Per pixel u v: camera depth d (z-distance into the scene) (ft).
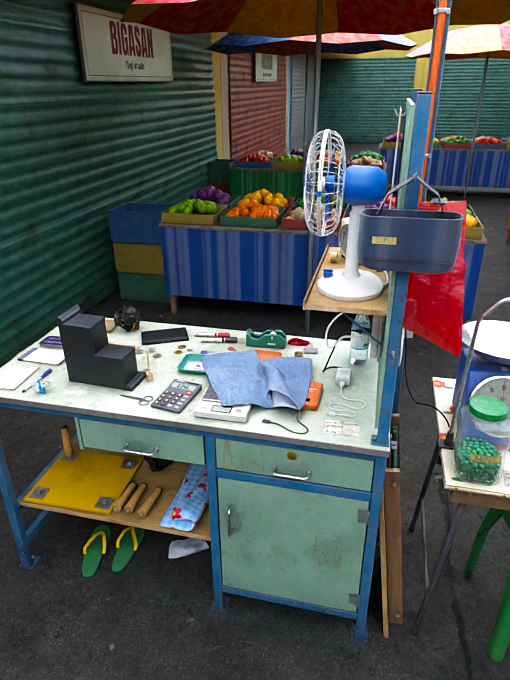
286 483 5.078
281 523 5.325
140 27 15.020
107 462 6.916
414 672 5.474
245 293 13.172
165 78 16.971
